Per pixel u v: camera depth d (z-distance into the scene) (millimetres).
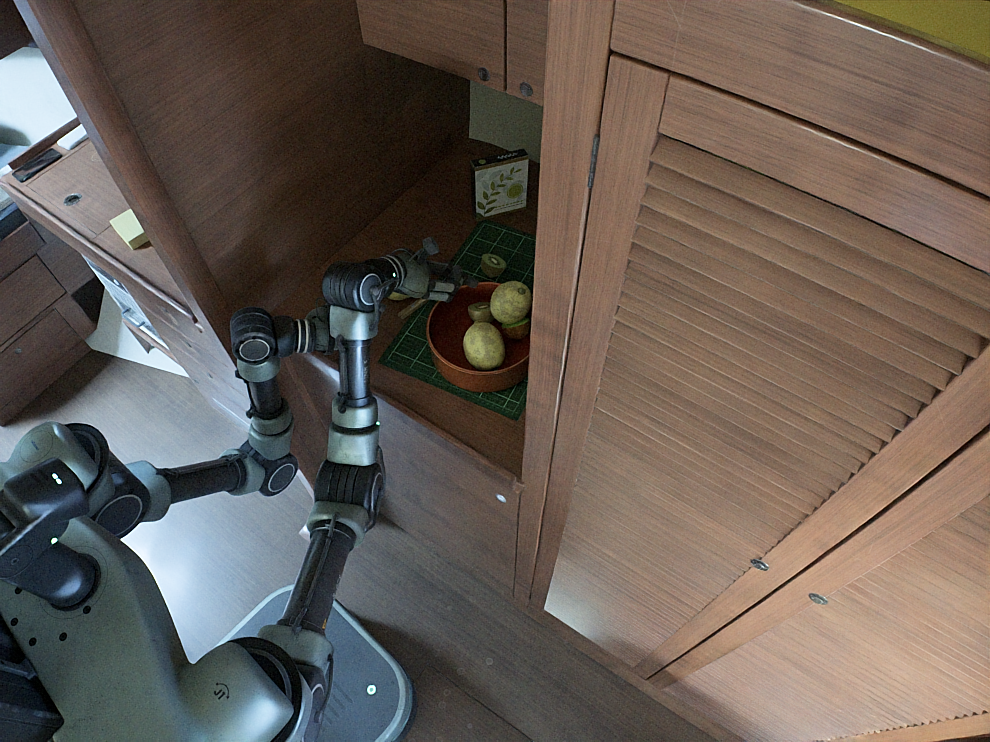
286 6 954
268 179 1109
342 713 1432
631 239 525
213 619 1799
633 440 767
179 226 981
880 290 427
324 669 810
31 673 613
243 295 1199
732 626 987
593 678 1703
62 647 632
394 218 1438
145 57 804
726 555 833
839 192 386
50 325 2164
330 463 1032
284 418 1180
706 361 581
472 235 1399
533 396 829
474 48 990
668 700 1585
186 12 820
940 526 546
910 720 851
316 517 964
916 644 702
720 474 699
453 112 1493
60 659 625
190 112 908
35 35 691
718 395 607
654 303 566
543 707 1663
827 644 841
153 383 2273
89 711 597
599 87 439
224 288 1147
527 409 866
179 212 981
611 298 597
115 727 589
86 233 1612
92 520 782
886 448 517
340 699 1449
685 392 635
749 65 364
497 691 1688
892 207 371
